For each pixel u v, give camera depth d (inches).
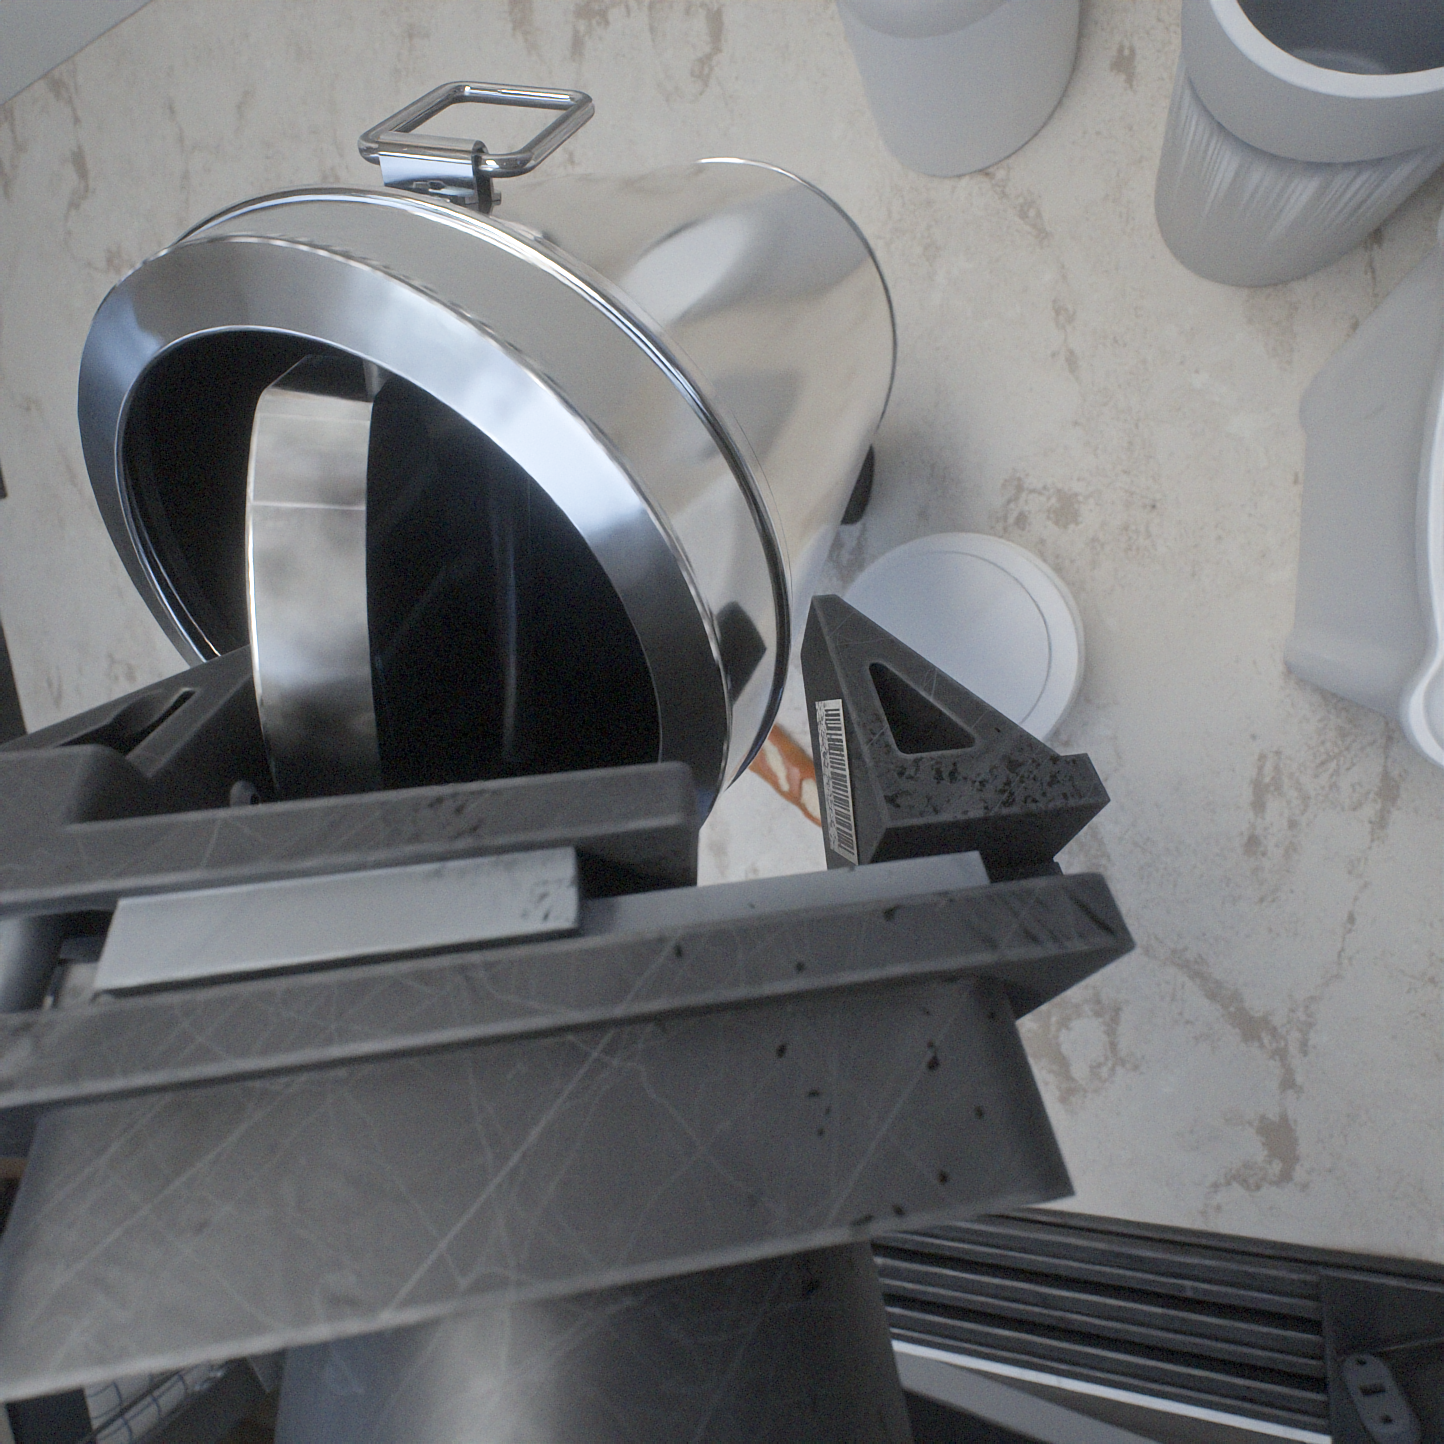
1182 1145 21.18
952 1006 2.65
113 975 2.53
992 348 20.16
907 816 4.01
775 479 5.39
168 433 6.16
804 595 6.33
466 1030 2.39
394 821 2.79
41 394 34.43
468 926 2.68
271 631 3.68
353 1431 2.18
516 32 23.78
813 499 6.33
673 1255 2.21
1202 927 20.25
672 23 22.01
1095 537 19.89
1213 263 17.33
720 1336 2.26
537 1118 2.39
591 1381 2.13
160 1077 2.28
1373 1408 17.19
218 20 27.92
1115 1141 21.83
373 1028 2.38
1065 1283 22.05
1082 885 2.77
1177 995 20.70
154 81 29.44
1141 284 18.76
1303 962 19.51
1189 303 18.46
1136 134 18.38
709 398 4.61
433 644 7.45
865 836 4.36
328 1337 2.07
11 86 31.87
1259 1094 20.30
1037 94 17.65
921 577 16.08
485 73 24.35
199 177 29.28
